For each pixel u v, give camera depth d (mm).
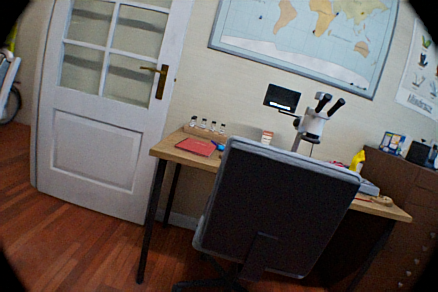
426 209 920
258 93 1294
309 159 600
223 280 1031
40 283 795
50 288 798
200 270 1198
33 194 1346
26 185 1405
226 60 1251
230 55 1243
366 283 1042
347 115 1309
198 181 1454
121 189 1370
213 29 1201
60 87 1203
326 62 1225
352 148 1362
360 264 1081
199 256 1305
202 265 1240
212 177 1443
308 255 667
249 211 644
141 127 1252
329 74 1242
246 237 676
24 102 2402
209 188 1464
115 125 1257
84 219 1305
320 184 586
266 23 1183
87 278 927
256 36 1204
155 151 781
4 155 1649
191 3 1073
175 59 1150
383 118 1303
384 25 1148
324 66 1232
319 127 954
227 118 1338
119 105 1223
